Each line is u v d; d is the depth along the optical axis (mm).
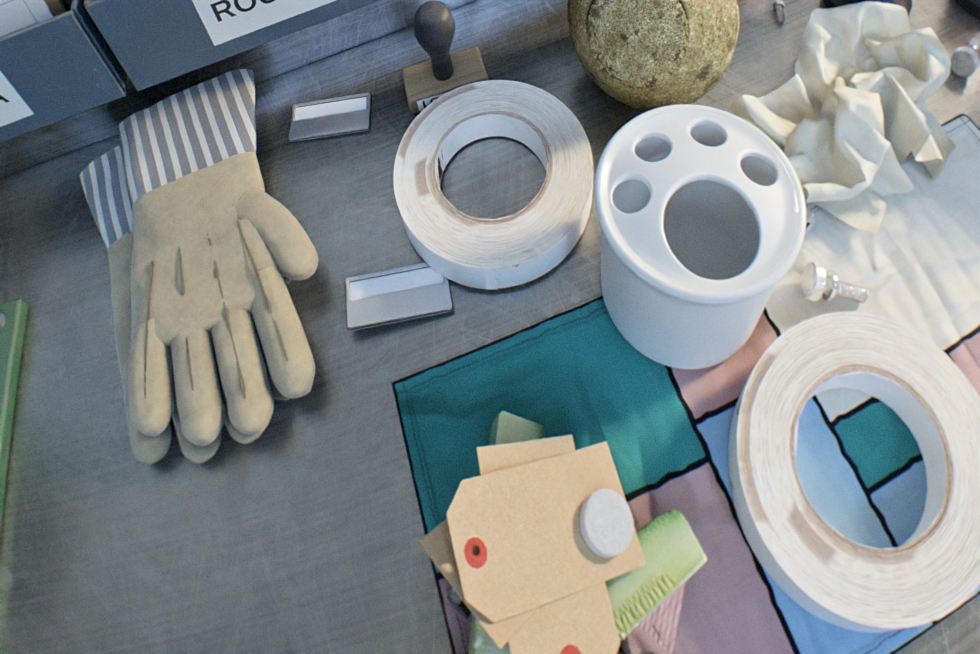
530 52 506
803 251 355
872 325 296
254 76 540
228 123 476
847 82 421
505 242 375
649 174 313
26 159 527
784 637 238
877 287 329
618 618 241
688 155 313
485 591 230
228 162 453
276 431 353
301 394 346
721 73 402
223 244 406
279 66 541
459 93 461
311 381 348
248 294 381
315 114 505
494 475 262
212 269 397
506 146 453
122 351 390
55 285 448
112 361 400
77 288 443
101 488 345
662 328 304
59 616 299
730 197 353
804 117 413
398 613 281
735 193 348
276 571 303
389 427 343
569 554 248
